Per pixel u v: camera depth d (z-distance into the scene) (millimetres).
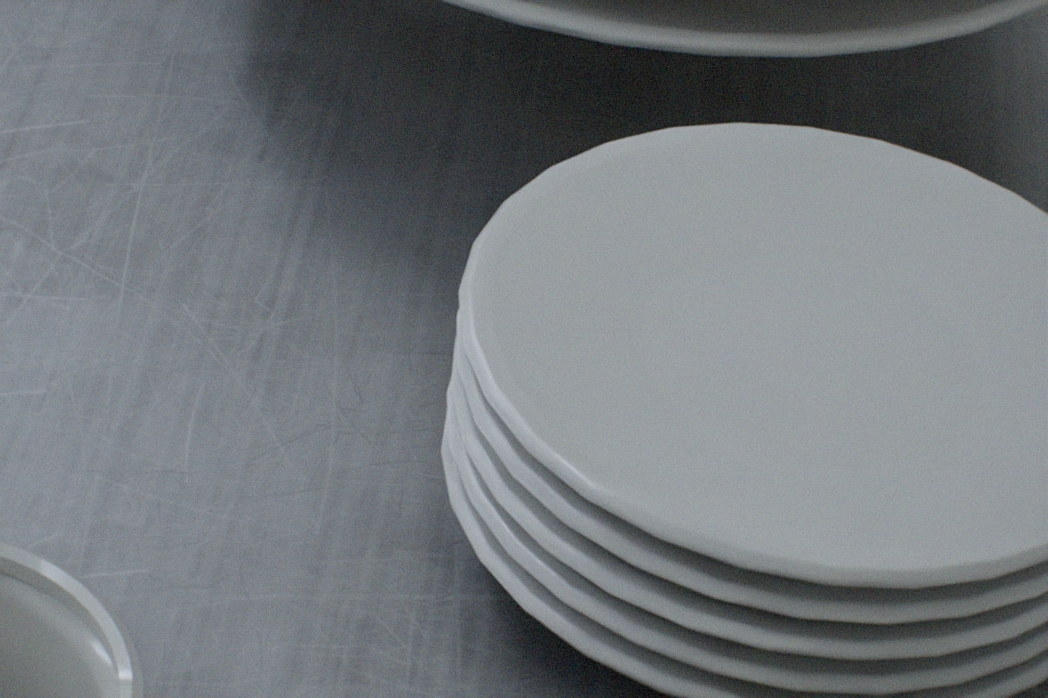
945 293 652
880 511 590
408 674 612
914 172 675
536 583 612
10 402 662
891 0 742
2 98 750
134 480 647
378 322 698
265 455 658
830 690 589
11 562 562
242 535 638
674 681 596
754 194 667
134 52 772
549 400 600
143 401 667
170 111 754
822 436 611
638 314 635
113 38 776
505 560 616
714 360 626
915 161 677
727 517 578
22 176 726
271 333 691
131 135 744
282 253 714
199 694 601
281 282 706
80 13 783
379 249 720
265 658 611
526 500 603
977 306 649
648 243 651
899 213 668
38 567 560
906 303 649
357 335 694
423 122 762
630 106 779
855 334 639
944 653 586
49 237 709
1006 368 634
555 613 606
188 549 633
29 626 565
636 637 593
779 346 633
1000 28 828
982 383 631
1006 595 585
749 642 582
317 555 636
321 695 604
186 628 615
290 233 721
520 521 601
